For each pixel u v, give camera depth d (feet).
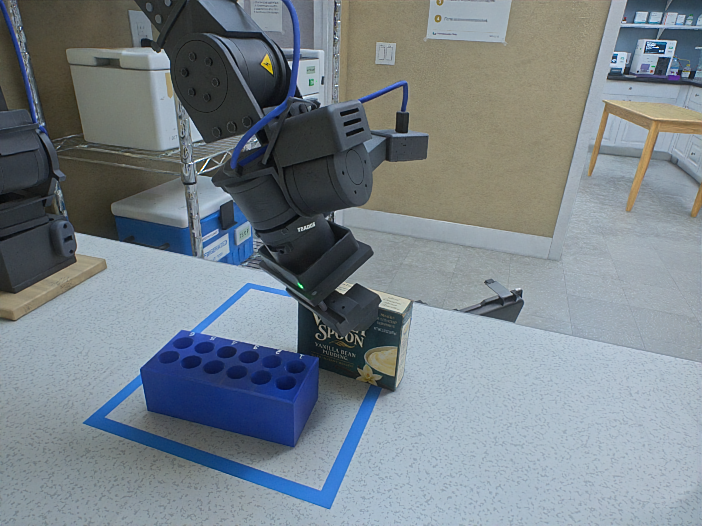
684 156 16.525
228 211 4.247
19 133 1.700
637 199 13.673
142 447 1.264
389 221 10.435
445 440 1.330
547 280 8.761
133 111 3.288
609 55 7.899
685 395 1.546
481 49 8.523
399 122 1.371
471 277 8.741
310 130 1.037
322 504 1.132
